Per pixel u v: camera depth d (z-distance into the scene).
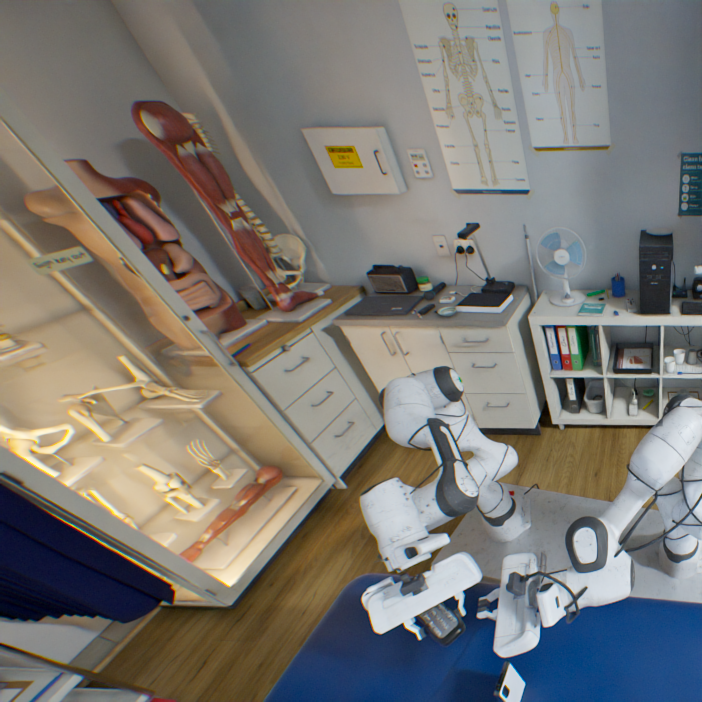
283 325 1.969
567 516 1.553
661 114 1.816
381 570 1.916
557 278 2.141
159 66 1.744
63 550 1.104
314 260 2.318
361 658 1.000
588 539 0.756
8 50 1.356
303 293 2.100
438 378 1.040
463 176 2.004
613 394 2.803
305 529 2.101
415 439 0.892
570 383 2.469
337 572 1.910
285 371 1.908
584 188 2.029
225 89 1.793
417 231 2.193
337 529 2.100
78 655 1.537
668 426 0.823
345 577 1.889
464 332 2.069
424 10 1.605
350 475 2.399
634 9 1.590
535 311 2.152
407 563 0.743
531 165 1.966
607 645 1.019
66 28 1.488
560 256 2.030
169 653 1.637
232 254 2.083
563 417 2.610
